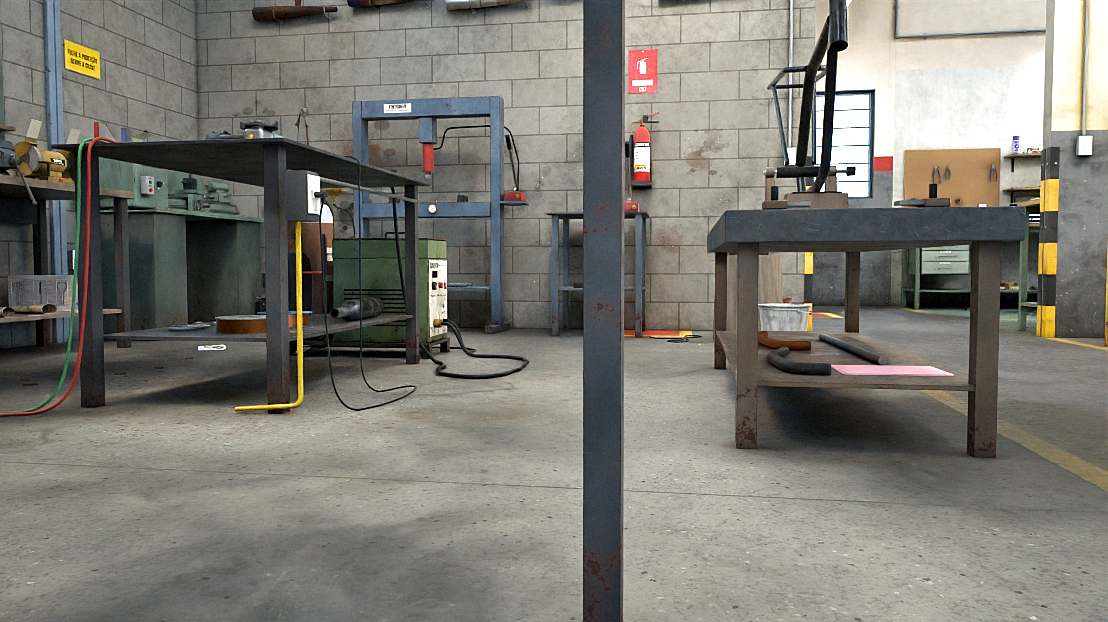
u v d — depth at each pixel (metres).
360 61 5.956
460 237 5.889
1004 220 1.855
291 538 1.363
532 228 5.796
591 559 0.845
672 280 5.645
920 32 8.732
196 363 3.788
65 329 4.850
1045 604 1.096
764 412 2.519
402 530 1.403
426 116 5.572
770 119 5.484
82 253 2.592
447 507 1.536
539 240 5.792
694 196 5.593
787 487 1.672
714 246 2.675
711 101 5.544
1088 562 1.250
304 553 1.292
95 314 2.612
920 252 8.307
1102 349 4.362
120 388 3.023
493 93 5.798
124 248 4.486
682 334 5.325
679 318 5.649
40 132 4.688
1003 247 8.691
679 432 2.220
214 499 1.590
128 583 1.171
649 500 1.580
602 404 0.835
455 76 5.840
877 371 2.165
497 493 1.630
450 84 5.849
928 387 1.947
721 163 5.552
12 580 1.183
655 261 5.659
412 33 5.879
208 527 1.421
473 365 3.702
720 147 5.548
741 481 1.718
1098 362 3.791
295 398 2.792
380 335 4.002
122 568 1.229
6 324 4.462
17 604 1.099
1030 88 8.574
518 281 5.832
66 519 1.466
